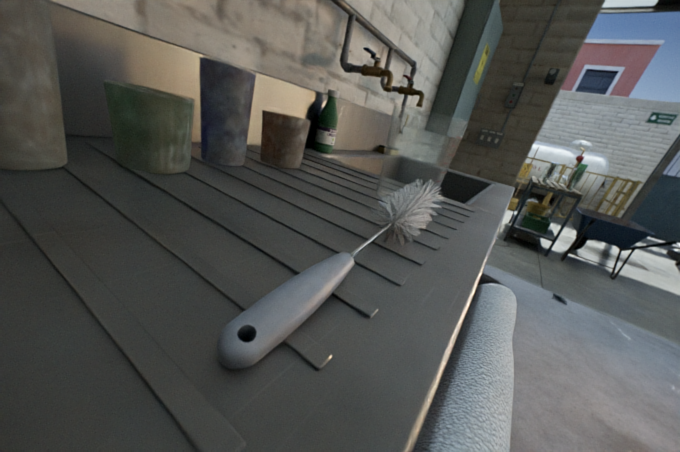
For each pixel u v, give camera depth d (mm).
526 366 1479
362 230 320
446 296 226
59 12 359
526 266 2847
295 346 143
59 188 251
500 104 2172
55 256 166
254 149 635
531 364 1502
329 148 829
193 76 508
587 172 5006
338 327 166
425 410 130
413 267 261
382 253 274
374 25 977
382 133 1208
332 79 909
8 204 206
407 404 129
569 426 1200
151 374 114
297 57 766
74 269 159
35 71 248
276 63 713
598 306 2352
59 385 106
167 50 462
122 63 423
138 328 132
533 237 3978
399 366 149
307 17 738
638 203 4668
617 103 5729
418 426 122
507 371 253
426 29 1314
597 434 1197
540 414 1221
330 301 187
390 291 214
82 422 97
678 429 1332
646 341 1999
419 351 162
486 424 192
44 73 255
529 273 2690
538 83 2023
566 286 2596
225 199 314
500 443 189
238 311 160
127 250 190
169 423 102
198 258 195
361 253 264
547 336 1778
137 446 94
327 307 180
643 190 4607
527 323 1866
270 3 647
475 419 193
